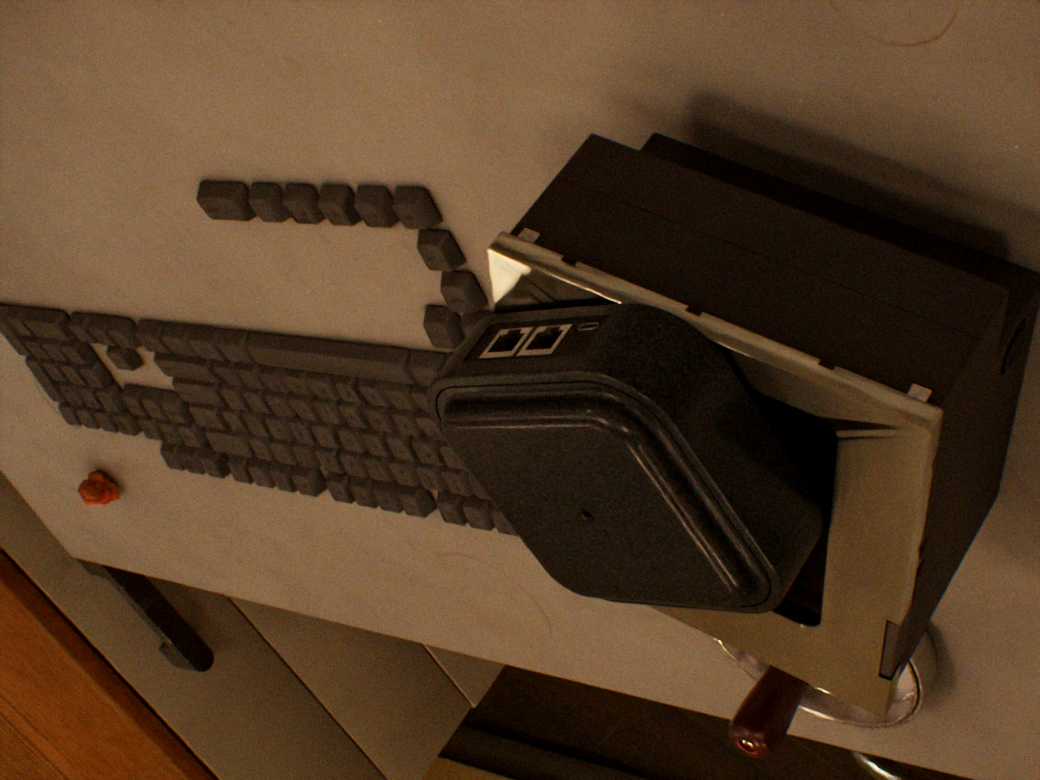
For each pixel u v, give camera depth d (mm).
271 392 973
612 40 641
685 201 592
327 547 1094
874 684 644
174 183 882
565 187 600
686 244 580
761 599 583
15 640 1678
